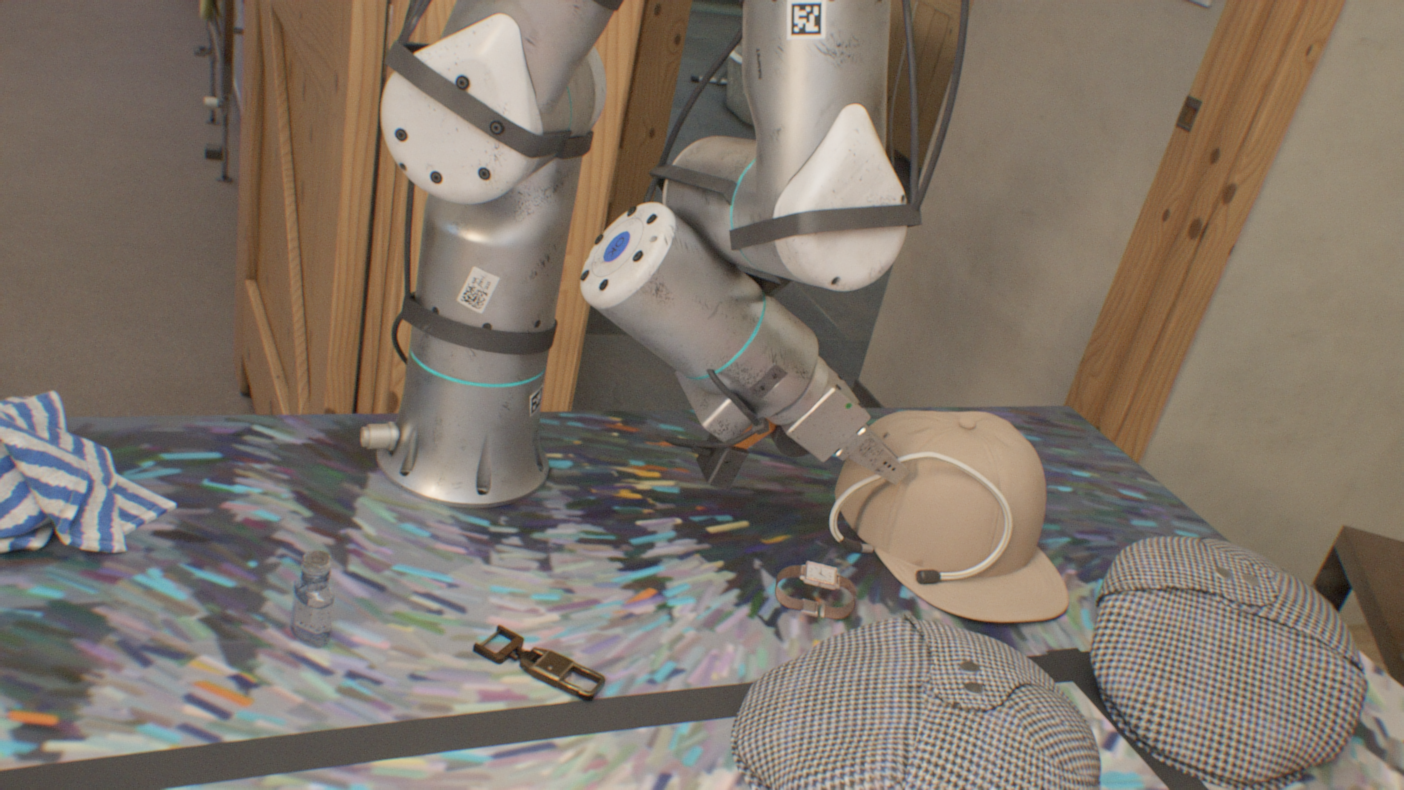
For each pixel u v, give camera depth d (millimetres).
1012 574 1271
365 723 934
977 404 2783
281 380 2282
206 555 1061
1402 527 2721
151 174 3620
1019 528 1247
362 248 1747
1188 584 1140
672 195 1058
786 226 915
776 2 899
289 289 2118
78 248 3150
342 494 1170
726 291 1026
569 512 1216
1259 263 2187
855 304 3848
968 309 2812
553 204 1110
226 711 920
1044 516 1393
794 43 900
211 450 1191
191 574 1038
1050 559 1319
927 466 1228
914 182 941
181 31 4794
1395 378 2465
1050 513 1402
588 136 1115
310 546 1097
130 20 4781
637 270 985
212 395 2699
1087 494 1457
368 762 903
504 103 959
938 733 899
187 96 4217
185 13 4997
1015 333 2666
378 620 1032
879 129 937
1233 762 1062
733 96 5397
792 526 1273
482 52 948
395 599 1058
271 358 2341
